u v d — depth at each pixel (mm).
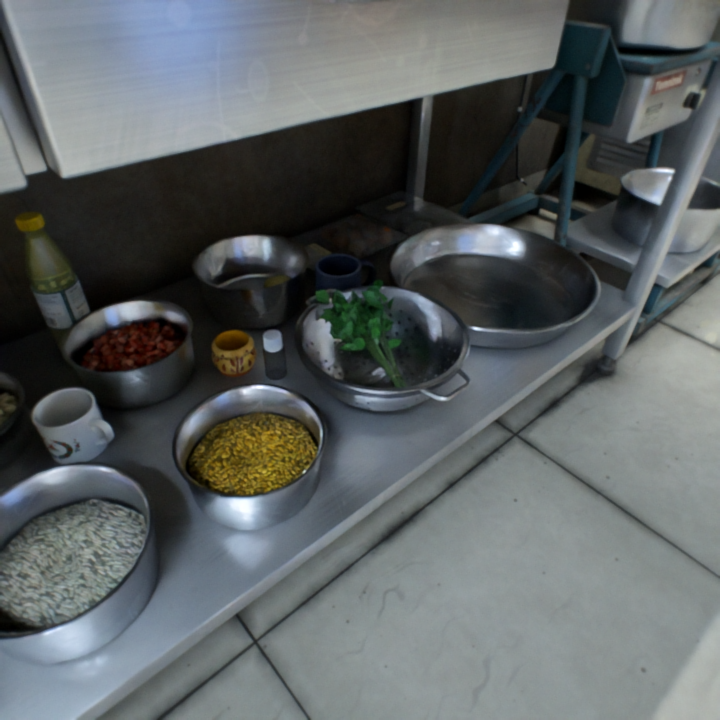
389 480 732
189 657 732
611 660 741
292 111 328
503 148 1316
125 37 250
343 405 839
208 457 700
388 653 742
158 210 1025
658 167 1652
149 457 752
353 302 845
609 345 1156
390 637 758
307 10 302
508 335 912
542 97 1192
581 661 739
